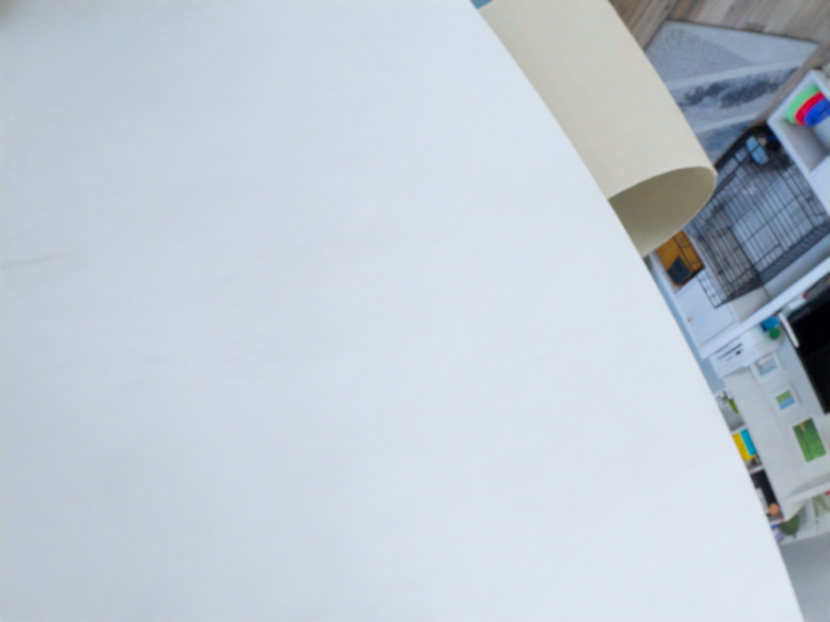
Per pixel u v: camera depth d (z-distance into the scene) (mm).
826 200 2532
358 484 193
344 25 284
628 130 384
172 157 228
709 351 3543
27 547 158
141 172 222
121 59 244
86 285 198
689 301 3611
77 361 187
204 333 202
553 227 258
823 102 2447
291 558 178
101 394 184
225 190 227
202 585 168
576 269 251
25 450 170
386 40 286
